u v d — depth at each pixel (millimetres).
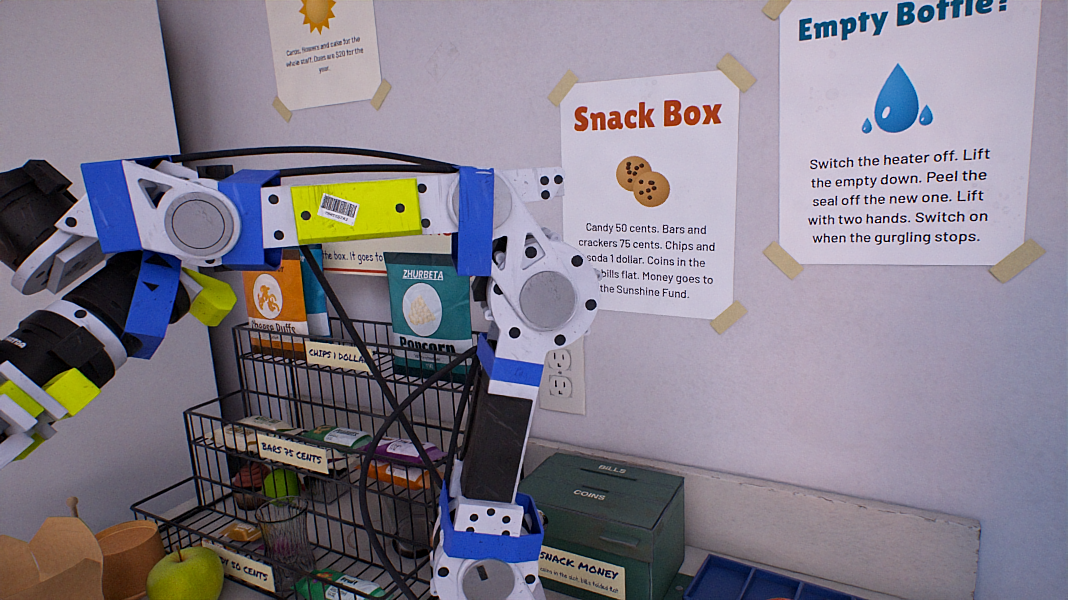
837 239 680
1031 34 571
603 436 868
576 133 798
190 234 417
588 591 714
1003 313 624
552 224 841
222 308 481
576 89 786
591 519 687
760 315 736
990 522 666
